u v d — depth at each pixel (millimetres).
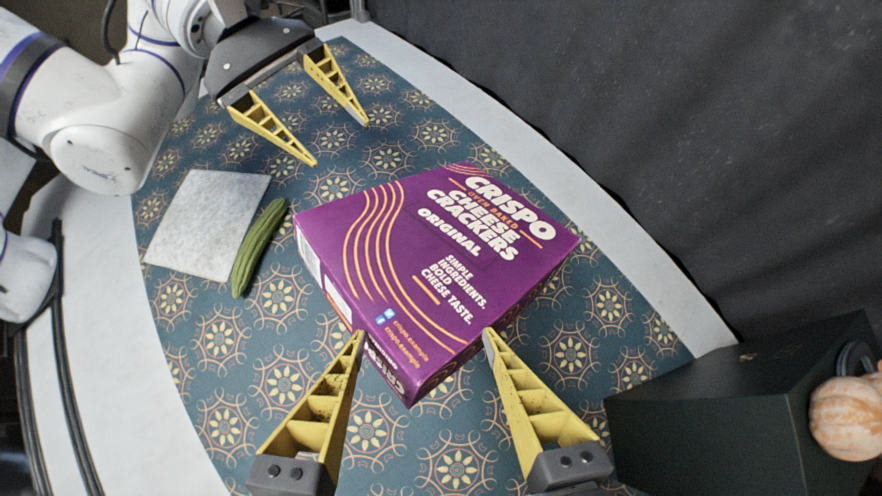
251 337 377
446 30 665
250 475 66
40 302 297
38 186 643
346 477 307
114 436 262
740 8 204
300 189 502
